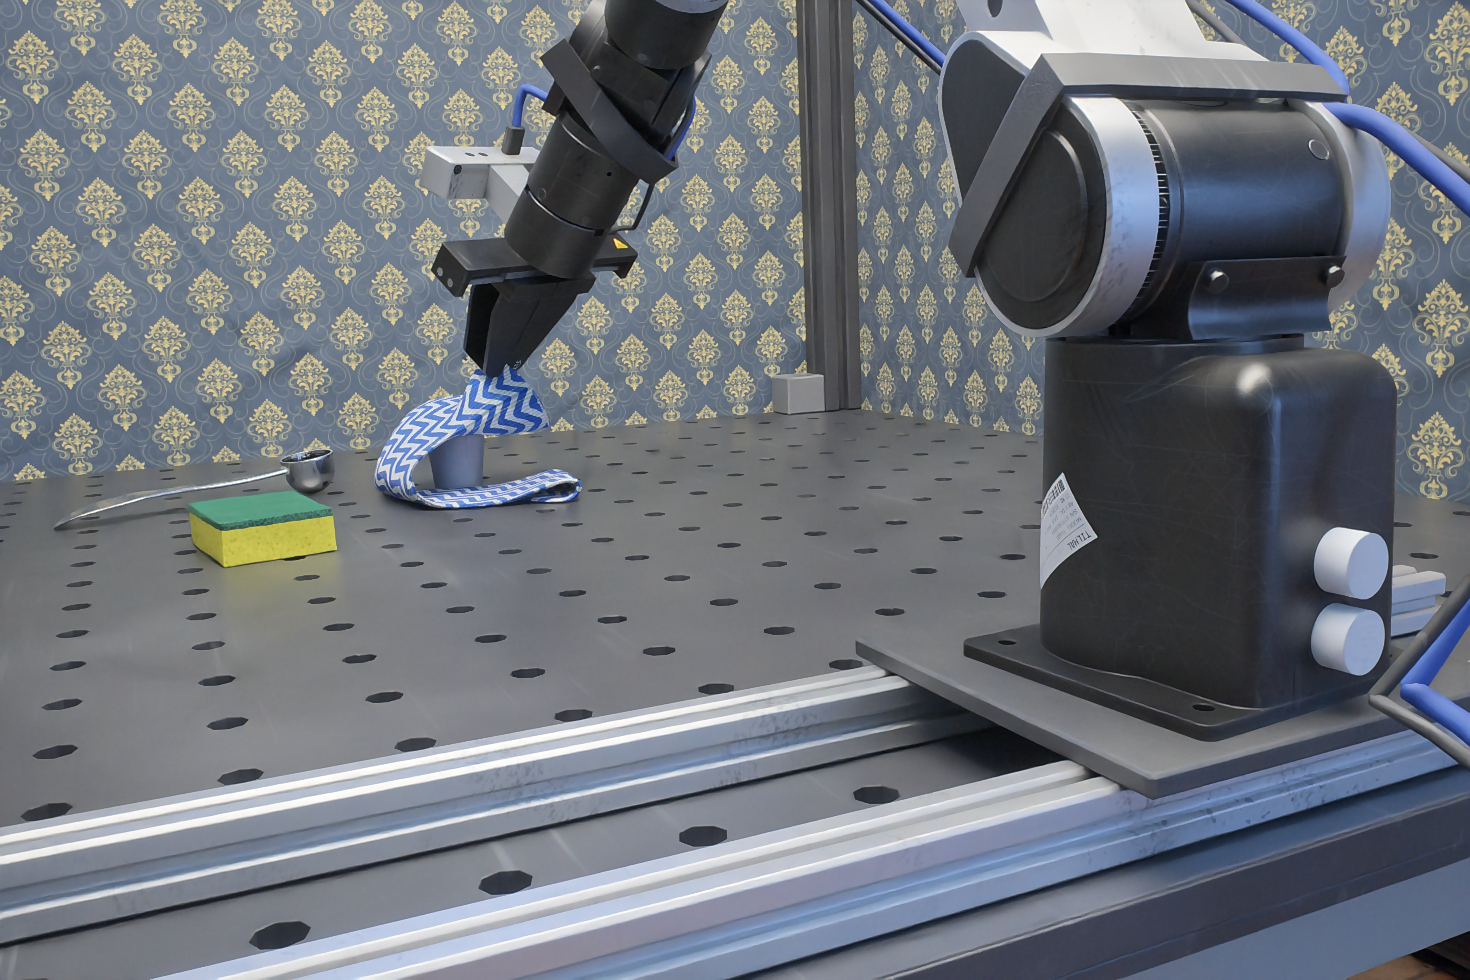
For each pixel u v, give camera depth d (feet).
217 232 3.390
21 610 1.898
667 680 1.462
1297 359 1.019
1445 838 1.065
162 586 2.020
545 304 2.671
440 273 2.444
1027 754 1.214
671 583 1.918
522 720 1.347
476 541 2.280
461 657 1.581
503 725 1.334
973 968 0.863
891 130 3.834
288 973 0.747
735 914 0.826
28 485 3.164
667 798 1.124
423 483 2.960
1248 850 0.991
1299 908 1.002
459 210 3.654
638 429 3.834
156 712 1.414
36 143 3.184
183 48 3.296
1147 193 0.995
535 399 2.753
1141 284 1.027
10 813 1.149
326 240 3.511
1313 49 1.544
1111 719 1.040
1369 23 2.356
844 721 1.204
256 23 3.362
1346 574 0.997
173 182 3.329
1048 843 0.948
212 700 1.449
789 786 1.150
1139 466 1.072
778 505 2.518
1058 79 1.020
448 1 3.563
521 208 2.502
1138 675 1.097
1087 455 1.104
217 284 3.407
